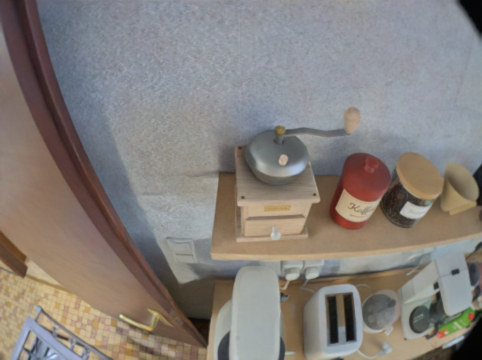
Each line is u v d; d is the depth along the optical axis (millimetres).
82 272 659
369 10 293
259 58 382
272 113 455
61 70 397
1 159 305
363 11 297
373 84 387
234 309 604
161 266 971
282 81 408
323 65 377
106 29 346
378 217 467
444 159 483
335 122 455
